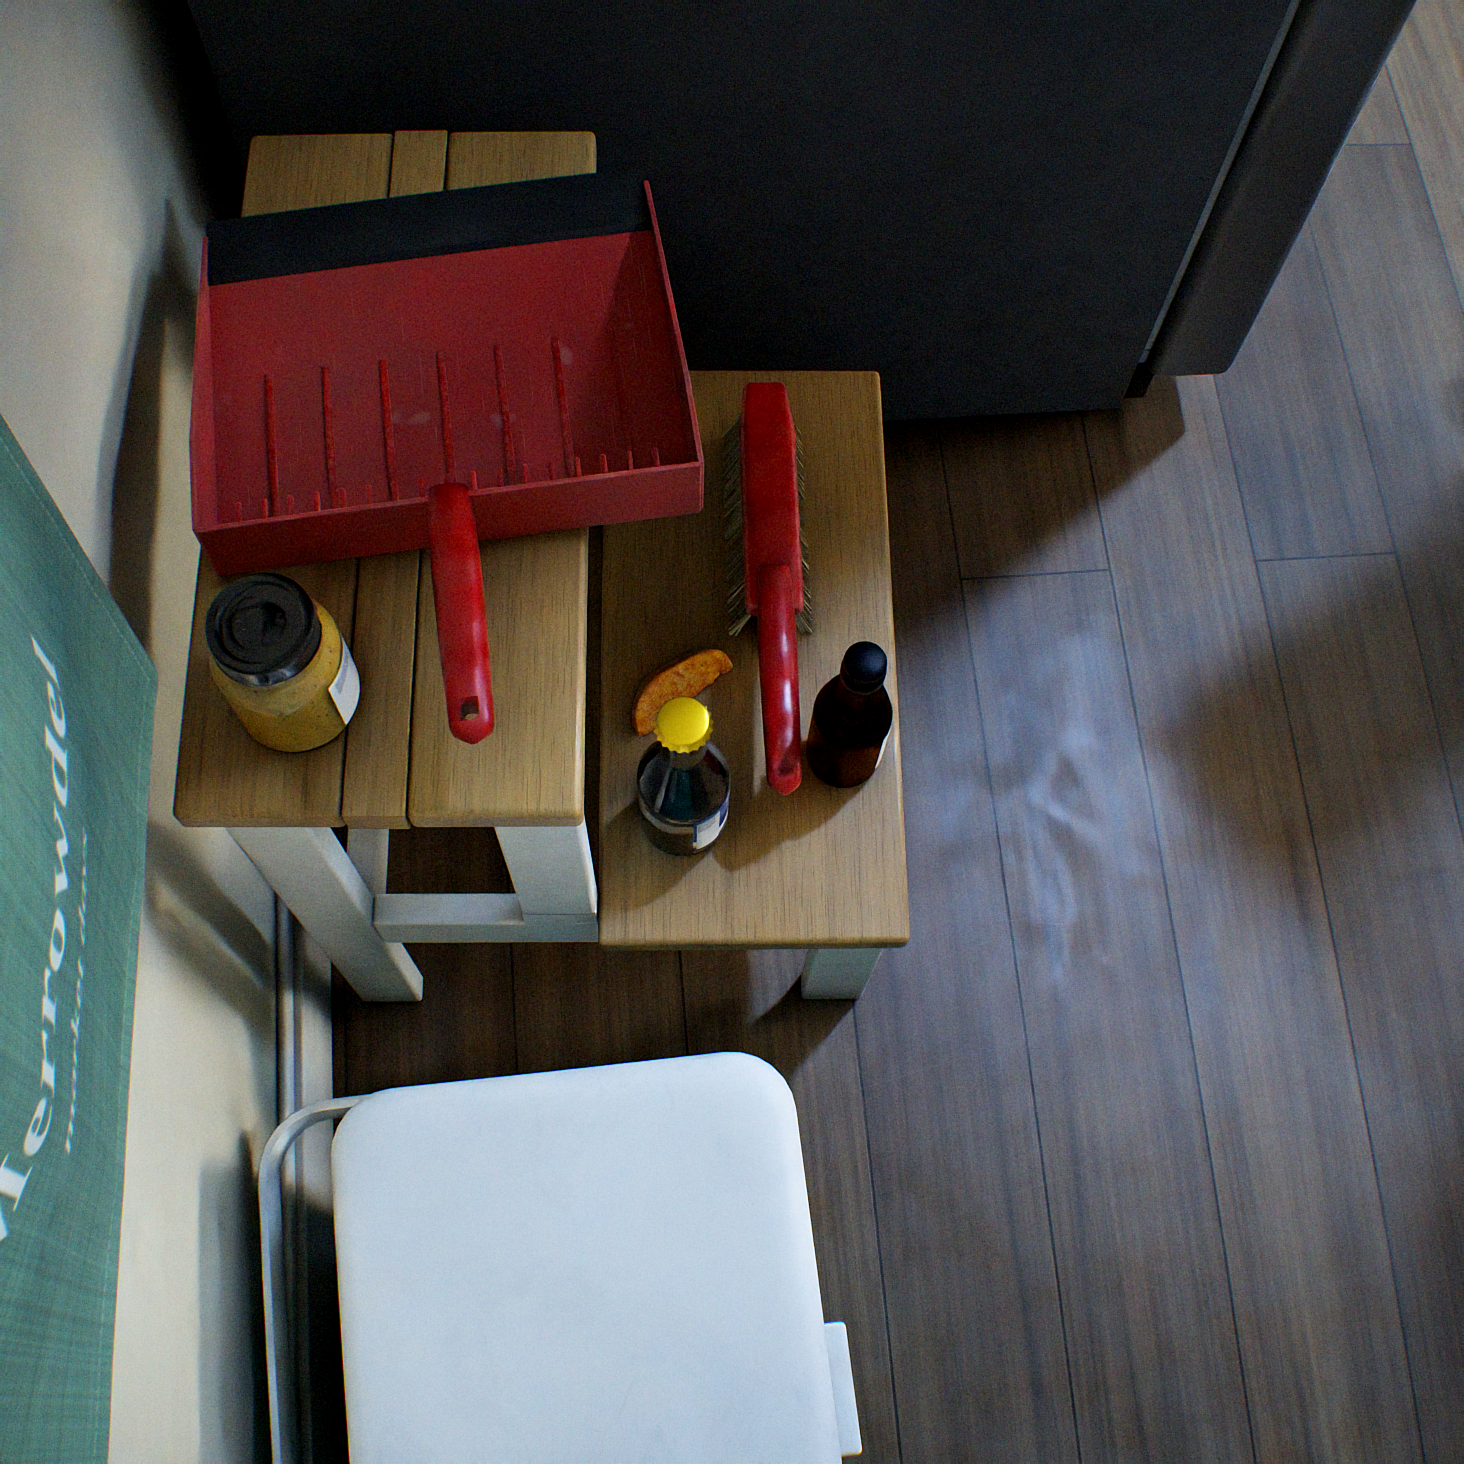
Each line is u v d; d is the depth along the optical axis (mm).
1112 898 1331
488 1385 877
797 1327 891
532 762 831
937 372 1377
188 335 1040
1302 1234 1241
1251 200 1194
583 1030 1285
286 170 954
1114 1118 1270
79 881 529
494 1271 898
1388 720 1390
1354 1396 1199
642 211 940
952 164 1136
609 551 1150
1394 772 1374
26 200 748
